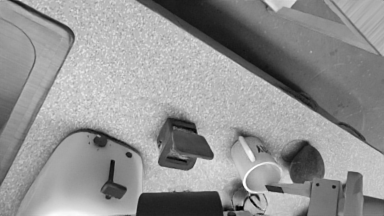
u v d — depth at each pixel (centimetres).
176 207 16.0
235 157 58.6
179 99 53.9
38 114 50.3
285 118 60.6
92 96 50.5
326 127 64.0
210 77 52.9
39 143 53.0
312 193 47.2
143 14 45.4
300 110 60.3
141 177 51.7
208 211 15.8
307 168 60.5
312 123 62.7
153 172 61.2
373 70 170.3
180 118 55.9
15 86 63.9
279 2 125.3
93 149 48.5
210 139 59.7
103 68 48.4
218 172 64.6
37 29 43.5
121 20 45.3
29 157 54.0
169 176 62.5
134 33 46.6
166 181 63.1
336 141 66.6
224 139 60.4
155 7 97.2
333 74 166.5
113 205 41.5
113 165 47.9
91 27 45.0
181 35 48.1
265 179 58.5
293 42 152.0
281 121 60.8
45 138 52.7
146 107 53.4
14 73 62.5
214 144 60.5
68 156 45.6
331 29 93.4
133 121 54.4
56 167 44.4
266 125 60.6
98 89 50.0
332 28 93.3
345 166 71.3
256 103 57.5
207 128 58.2
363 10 69.5
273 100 57.9
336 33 90.5
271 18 143.5
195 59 50.6
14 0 41.0
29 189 54.2
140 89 51.5
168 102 53.8
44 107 49.8
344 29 88.6
